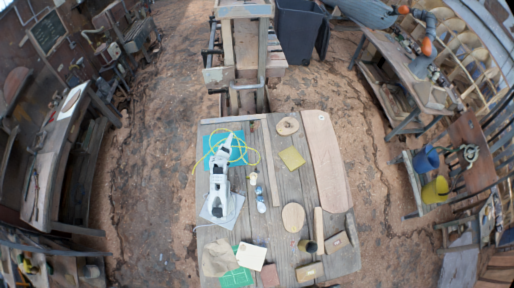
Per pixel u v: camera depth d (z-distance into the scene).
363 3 2.081
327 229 0.672
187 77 2.290
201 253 0.635
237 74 0.975
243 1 0.707
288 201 0.733
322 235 0.624
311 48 2.089
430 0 1.453
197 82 2.235
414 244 1.245
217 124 0.905
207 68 0.861
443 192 1.030
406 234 1.316
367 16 2.288
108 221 1.411
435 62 1.747
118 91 2.252
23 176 0.721
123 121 1.977
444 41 2.312
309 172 0.789
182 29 3.018
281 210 0.716
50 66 0.883
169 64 2.458
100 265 1.080
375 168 1.680
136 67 2.482
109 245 1.292
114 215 1.457
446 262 1.003
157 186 1.618
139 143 1.835
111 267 1.194
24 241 0.439
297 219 0.679
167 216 1.491
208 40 2.732
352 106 2.059
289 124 0.879
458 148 0.868
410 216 1.281
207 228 0.683
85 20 1.416
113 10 1.520
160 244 1.368
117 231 1.384
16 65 0.475
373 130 1.892
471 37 0.925
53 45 0.831
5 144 0.481
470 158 0.705
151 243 1.365
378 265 1.216
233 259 0.605
